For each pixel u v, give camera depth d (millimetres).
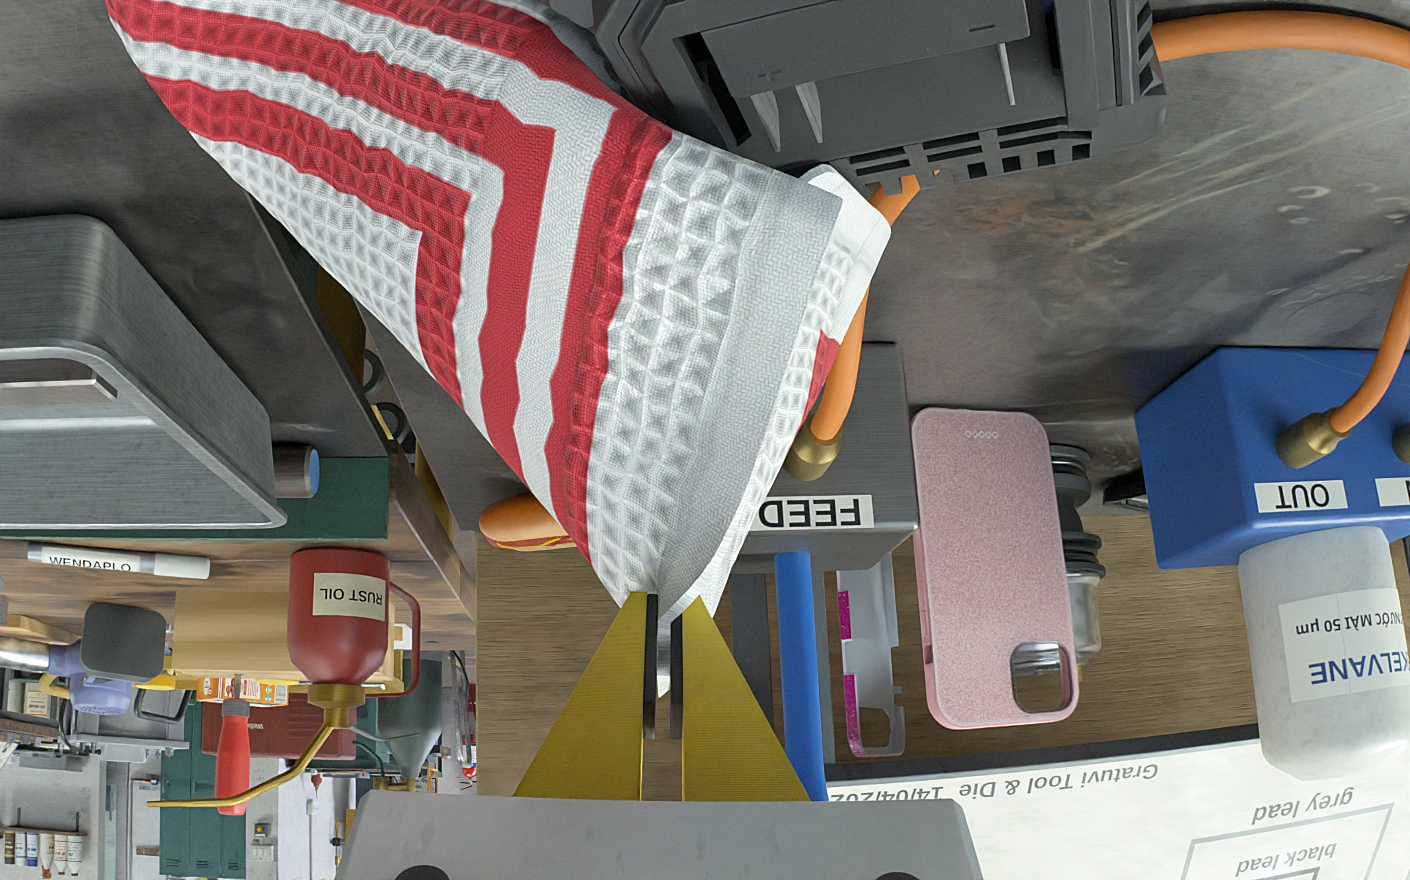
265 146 228
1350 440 452
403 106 203
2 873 5575
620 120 179
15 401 440
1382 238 364
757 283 177
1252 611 474
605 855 112
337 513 617
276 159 228
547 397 198
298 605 748
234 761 887
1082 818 532
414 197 204
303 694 2805
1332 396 458
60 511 530
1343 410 404
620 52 175
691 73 177
